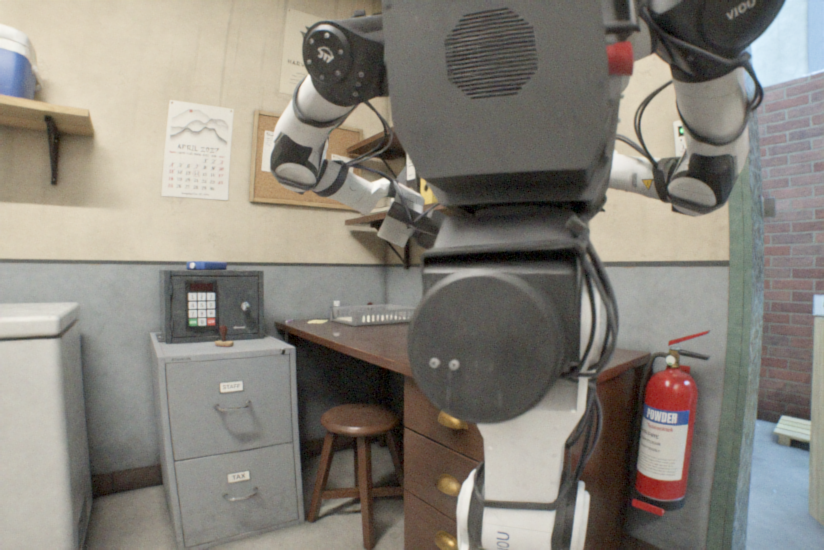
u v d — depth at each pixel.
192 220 1.741
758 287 1.002
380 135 1.892
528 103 0.336
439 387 0.301
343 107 0.639
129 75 1.548
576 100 0.320
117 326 1.544
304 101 0.638
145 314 1.616
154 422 1.619
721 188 0.518
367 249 2.282
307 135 0.690
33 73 1.229
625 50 0.316
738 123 0.465
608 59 0.325
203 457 1.247
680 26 0.365
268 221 1.955
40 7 1.352
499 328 0.286
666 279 1.143
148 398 1.610
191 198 1.736
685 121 0.507
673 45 0.392
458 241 0.382
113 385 1.525
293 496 1.431
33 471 0.933
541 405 0.505
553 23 0.311
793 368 2.112
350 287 2.220
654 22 0.382
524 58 0.328
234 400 1.320
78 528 1.068
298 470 1.448
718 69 0.387
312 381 2.084
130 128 1.564
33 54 1.232
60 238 1.413
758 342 1.022
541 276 0.324
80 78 1.436
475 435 0.930
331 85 0.542
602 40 0.300
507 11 0.323
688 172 0.540
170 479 1.176
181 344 1.401
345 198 0.849
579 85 0.316
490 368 0.287
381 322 1.892
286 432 1.427
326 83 0.541
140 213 1.604
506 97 0.342
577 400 0.496
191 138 1.725
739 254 0.967
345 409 1.564
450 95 0.359
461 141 0.366
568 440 0.615
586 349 0.402
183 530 1.188
